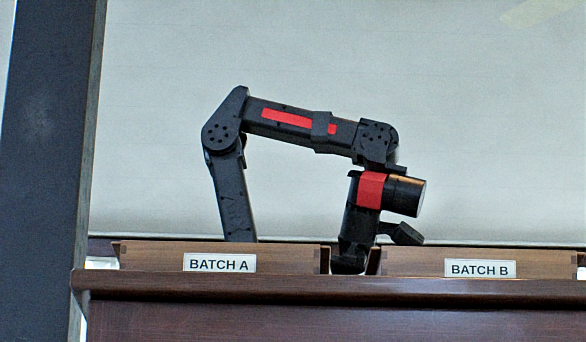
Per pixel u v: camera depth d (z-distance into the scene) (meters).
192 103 5.591
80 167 3.377
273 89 5.529
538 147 5.898
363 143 2.287
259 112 2.315
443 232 6.444
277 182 6.074
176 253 1.815
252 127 2.322
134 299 1.767
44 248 3.293
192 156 5.897
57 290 3.260
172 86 5.497
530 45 5.337
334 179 6.064
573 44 5.337
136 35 5.233
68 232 3.312
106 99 5.555
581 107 5.671
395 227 2.297
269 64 5.398
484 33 5.273
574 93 5.593
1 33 5.199
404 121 5.725
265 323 1.767
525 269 1.847
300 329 1.768
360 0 5.102
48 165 3.368
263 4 5.107
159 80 5.463
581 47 5.353
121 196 6.139
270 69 5.423
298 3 5.107
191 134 5.766
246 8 5.123
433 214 6.314
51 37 3.490
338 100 5.598
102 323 1.749
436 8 5.148
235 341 1.755
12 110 3.411
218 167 2.282
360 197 2.263
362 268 2.247
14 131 3.392
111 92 5.518
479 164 5.993
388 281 1.767
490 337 1.784
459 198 6.210
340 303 1.788
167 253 1.815
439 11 5.162
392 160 2.310
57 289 3.260
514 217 6.351
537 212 6.320
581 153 5.942
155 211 6.245
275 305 1.776
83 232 3.437
